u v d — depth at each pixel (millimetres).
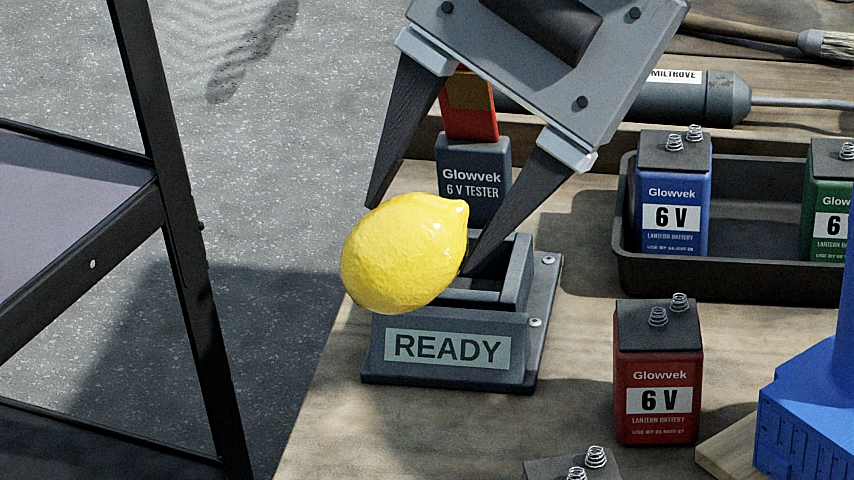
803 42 1748
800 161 1393
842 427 1058
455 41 789
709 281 1293
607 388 1221
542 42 776
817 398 1080
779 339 1278
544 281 1304
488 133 1237
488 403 1202
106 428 2132
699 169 1278
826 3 1868
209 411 2047
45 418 2152
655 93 1602
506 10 772
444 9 784
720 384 1231
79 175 1752
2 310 1553
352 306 1286
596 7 775
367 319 1274
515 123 1425
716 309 1305
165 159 1730
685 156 1292
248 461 2080
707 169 1278
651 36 775
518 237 1276
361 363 1231
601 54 781
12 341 1572
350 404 1194
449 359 1201
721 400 1216
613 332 1149
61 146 1794
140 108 1669
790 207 1417
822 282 1290
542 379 1226
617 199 1334
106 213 1700
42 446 2110
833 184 1282
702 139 1312
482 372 1202
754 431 1164
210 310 1896
